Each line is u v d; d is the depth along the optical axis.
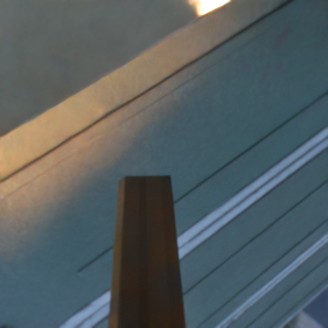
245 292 0.610
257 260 0.559
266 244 0.543
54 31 0.053
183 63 0.260
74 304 0.351
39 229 0.271
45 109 0.059
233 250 0.489
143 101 0.256
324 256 0.760
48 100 0.058
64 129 0.235
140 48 0.062
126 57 0.062
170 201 0.118
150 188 0.123
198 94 0.286
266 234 0.522
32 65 0.054
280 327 0.894
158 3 0.060
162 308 0.090
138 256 0.101
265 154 0.395
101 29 0.057
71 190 0.267
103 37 0.058
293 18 0.298
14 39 0.050
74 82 0.059
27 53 0.052
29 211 0.257
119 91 0.242
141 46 0.062
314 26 0.319
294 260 0.663
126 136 0.268
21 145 0.224
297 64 0.336
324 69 0.366
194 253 0.431
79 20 0.054
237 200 0.418
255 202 0.448
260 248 0.539
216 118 0.315
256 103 0.335
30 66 0.054
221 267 0.493
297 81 0.352
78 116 0.235
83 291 0.347
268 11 0.278
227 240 0.462
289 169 0.447
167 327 0.086
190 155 0.323
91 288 0.352
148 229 0.109
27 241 0.271
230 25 0.265
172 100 0.274
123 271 0.098
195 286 0.480
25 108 0.057
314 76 0.363
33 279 0.298
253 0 0.264
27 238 0.270
